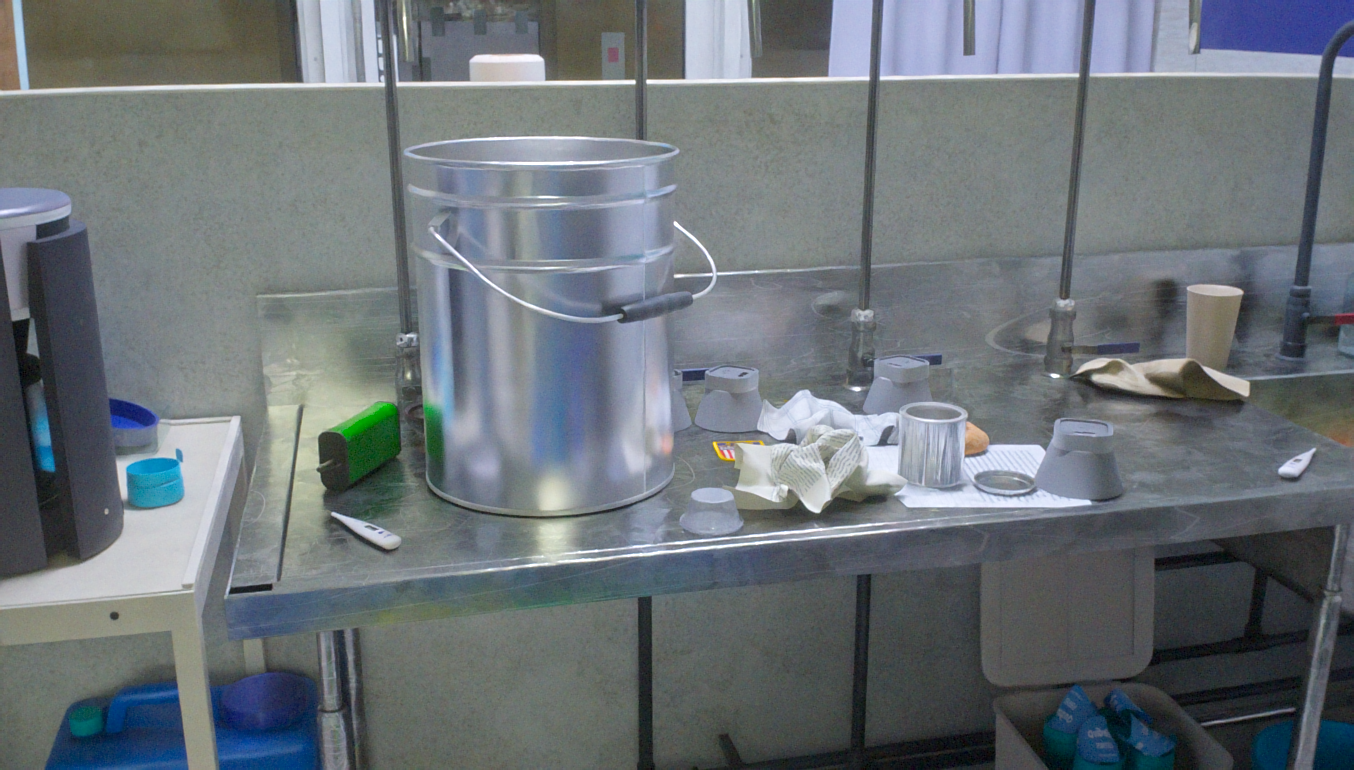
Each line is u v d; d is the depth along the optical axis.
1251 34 3.152
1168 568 2.000
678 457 1.549
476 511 1.377
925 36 3.133
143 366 1.708
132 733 1.669
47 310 1.207
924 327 1.929
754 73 5.116
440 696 1.941
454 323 1.332
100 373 1.298
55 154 1.611
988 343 1.962
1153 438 1.627
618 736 2.033
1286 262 2.047
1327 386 1.940
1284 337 2.001
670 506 1.392
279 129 1.666
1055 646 1.831
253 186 1.678
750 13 1.566
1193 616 2.234
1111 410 1.743
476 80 2.032
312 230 1.710
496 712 1.971
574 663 1.979
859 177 1.870
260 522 1.332
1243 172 2.016
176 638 1.233
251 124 1.656
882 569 1.315
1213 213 2.023
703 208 1.827
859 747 1.957
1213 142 1.989
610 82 1.773
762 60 5.110
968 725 2.186
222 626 1.831
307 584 1.185
